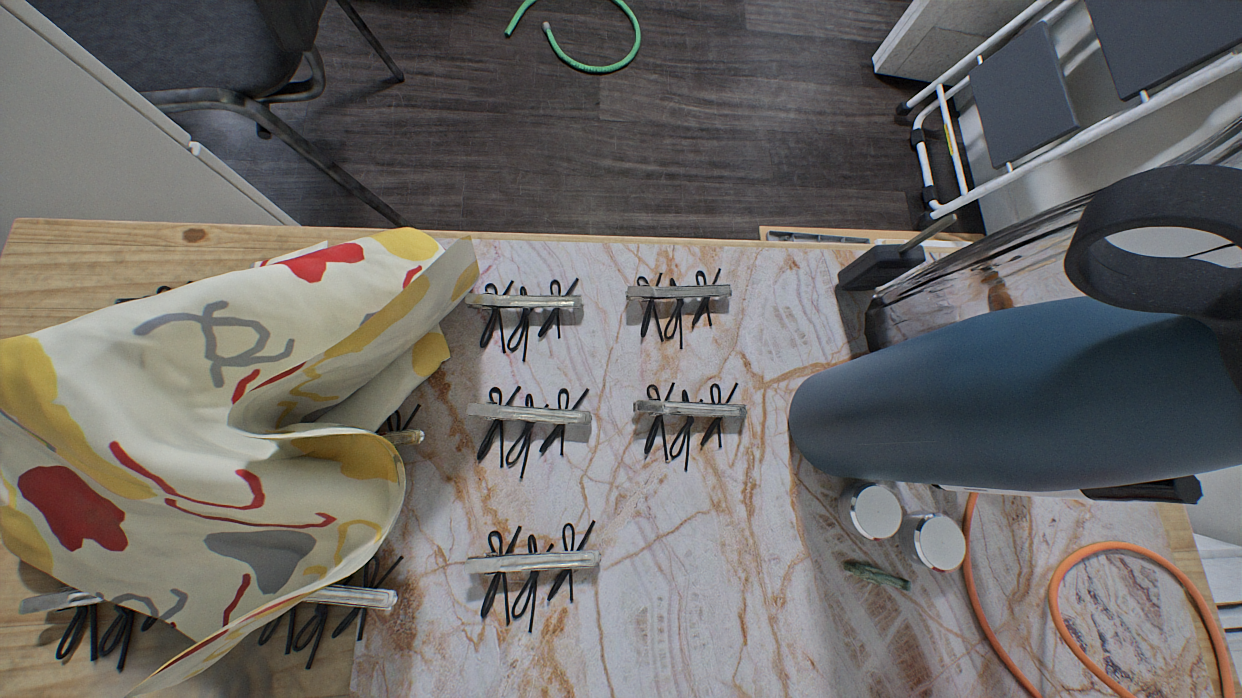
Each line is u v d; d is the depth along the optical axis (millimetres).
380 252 270
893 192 1362
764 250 341
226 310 204
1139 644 298
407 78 1263
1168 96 862
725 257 335
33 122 317
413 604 255
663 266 328
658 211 1249
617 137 1295
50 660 232
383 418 263
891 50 1379
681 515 285
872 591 286
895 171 1382
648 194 1259
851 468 256
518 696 250
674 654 264
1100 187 1072
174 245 293
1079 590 302
